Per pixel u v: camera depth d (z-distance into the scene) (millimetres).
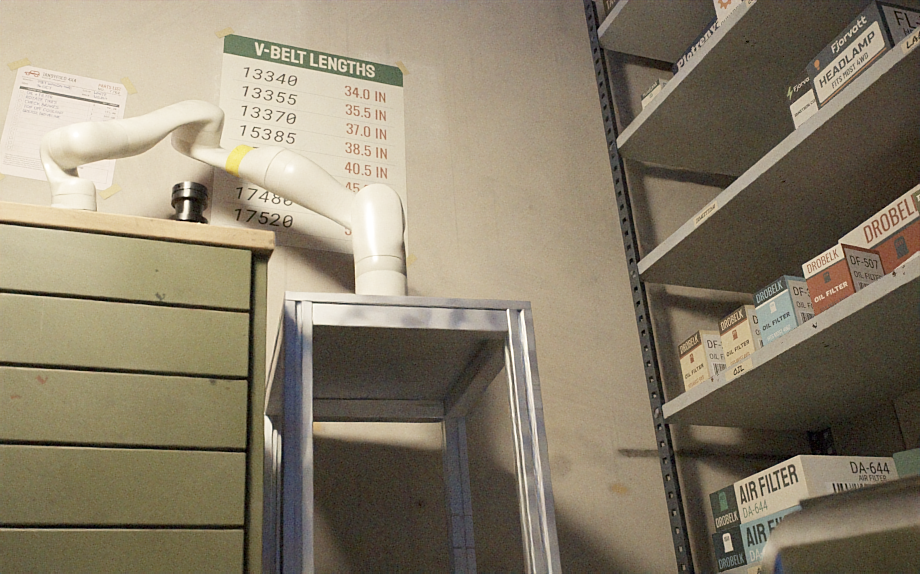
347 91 2317
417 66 2434
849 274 1692
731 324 1977
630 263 2306
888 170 1896
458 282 2191
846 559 781
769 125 2360
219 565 1113
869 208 2034
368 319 1437
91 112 2044
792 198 1971
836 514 819
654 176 2565
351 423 1948
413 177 2276
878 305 1592
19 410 1109
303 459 1317
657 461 2173
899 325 1682
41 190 1928
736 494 1915
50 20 2107
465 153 2365
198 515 1129
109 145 1655
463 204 2294
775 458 2297
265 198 2105
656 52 2633
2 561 1035
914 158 1861
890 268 1823
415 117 2358
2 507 1058
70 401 1134
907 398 2117
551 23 2682
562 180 2441
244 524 1159
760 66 2143
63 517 1076
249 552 1144
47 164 1620
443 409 1869
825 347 1758
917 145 1818
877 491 826
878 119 1729
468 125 2409
